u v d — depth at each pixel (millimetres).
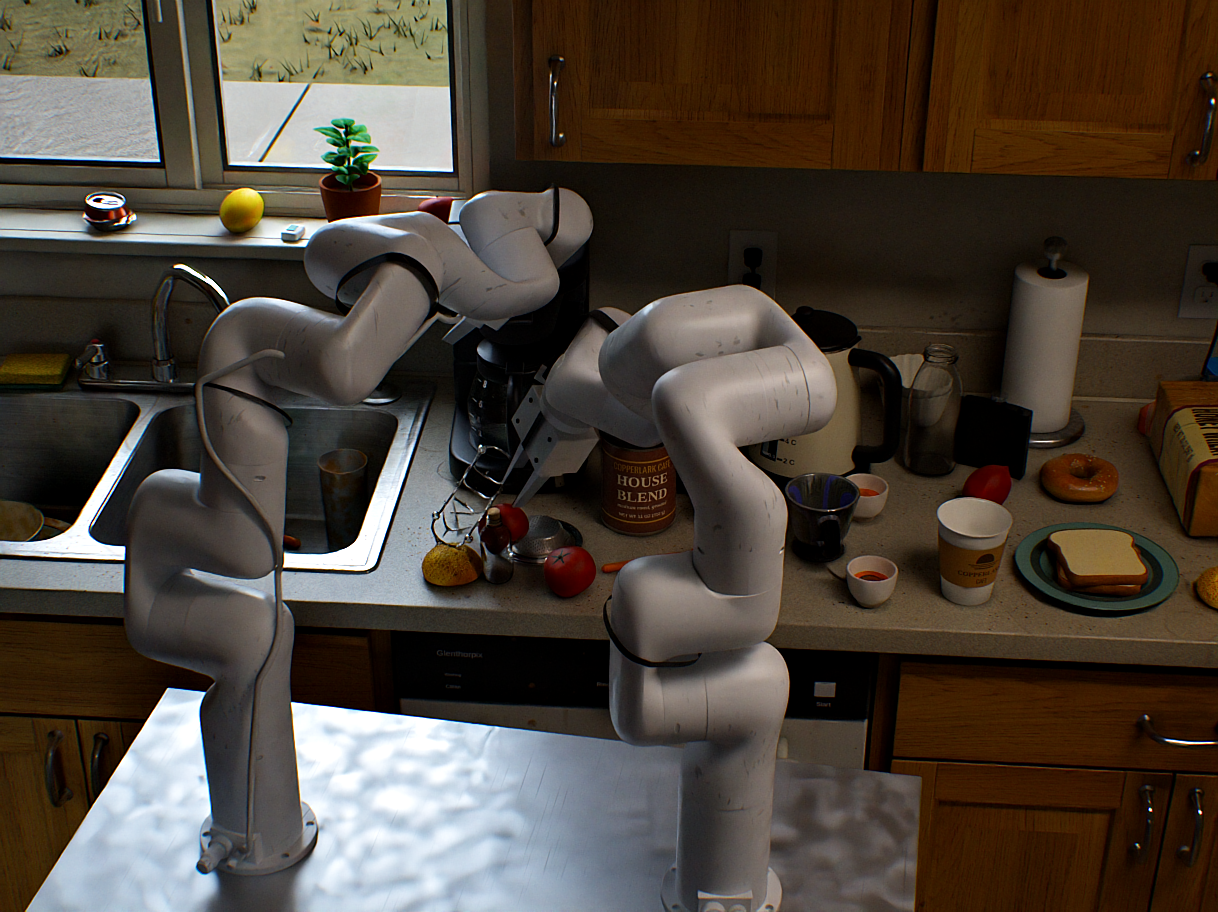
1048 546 2396
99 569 2392
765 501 1692
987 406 2572
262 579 2374
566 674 2385
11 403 2801
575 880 1999
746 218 2722
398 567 2399
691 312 1788
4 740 2504
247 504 1846
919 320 2780
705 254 2754
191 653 1896
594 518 2503
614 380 1887
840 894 1982
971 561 2284
